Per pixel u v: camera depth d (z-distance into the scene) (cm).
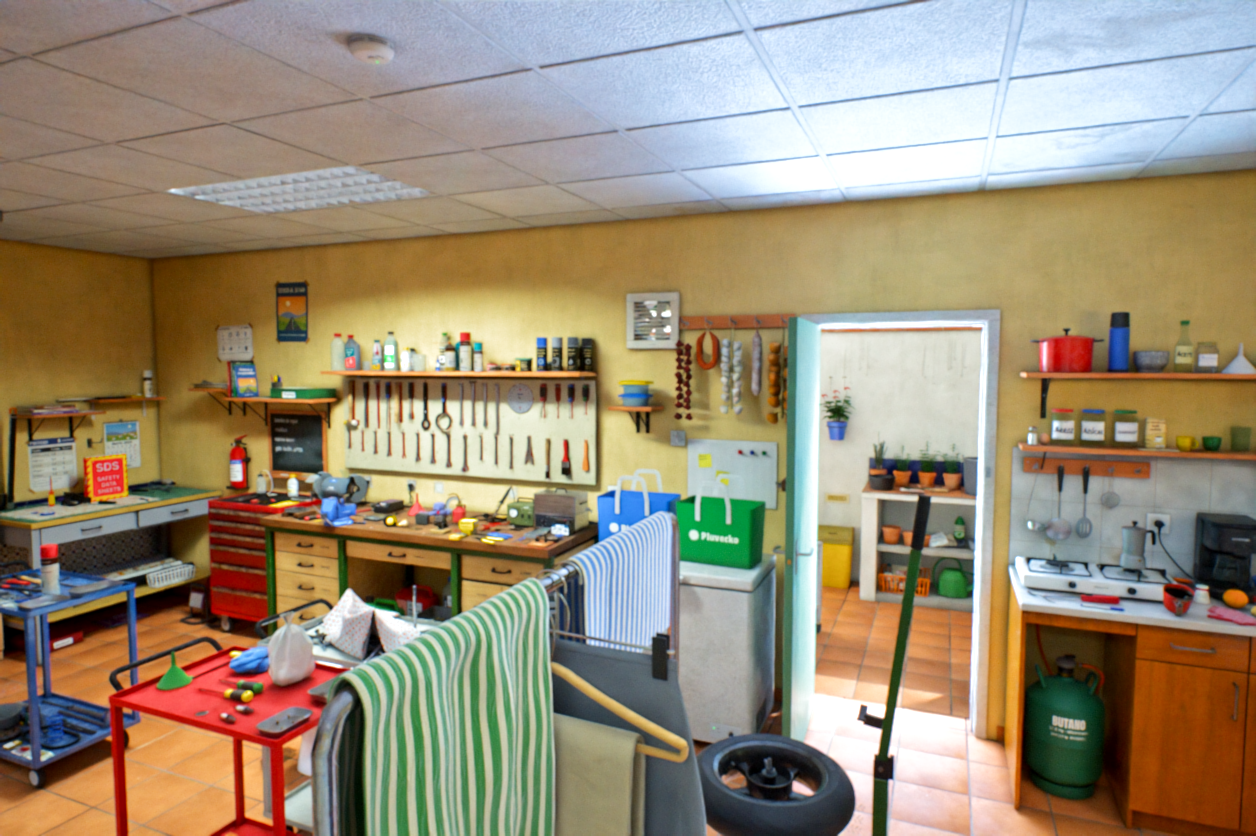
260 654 259.2
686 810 101.5
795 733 334.4
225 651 272.6
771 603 380.9
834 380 628.0
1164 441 323.2
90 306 542.3
